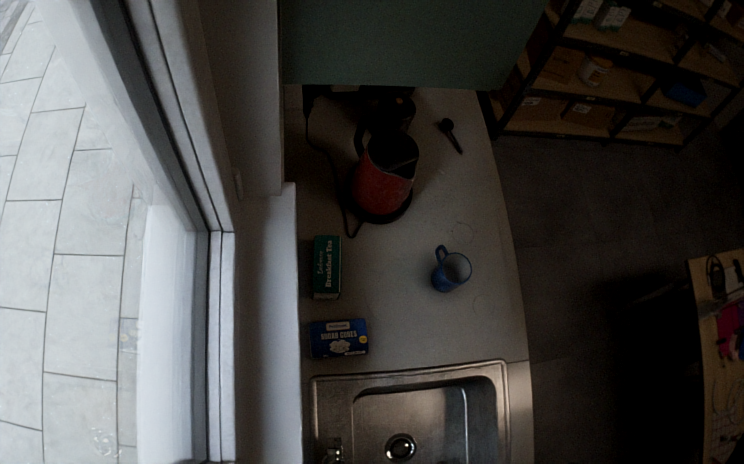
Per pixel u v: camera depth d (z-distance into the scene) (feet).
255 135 1.969
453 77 1.907
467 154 4.109
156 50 1.010
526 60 6.539
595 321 6.322
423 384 3.327
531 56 6.434
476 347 3.341
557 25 5.103
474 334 3.388
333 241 3.443
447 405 3.643
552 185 7.418
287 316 2.244
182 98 1.190
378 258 3.658
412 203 3.875
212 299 1.942
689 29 5.861
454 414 3.603
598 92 6.370
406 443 3.489
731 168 7.929
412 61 1.818
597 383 5.846
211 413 1.727
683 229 7.091
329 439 2.847
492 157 4.106
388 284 3.566
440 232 3.765
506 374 3.224
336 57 1.800
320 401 3.155
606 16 4.997
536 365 6.043
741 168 7.572
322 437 3.033
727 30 4.235
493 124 7.937
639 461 5.100
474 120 4.286
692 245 6.927
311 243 3.701
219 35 1.406
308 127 4.179
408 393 3.699
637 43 5.315
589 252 6.866
